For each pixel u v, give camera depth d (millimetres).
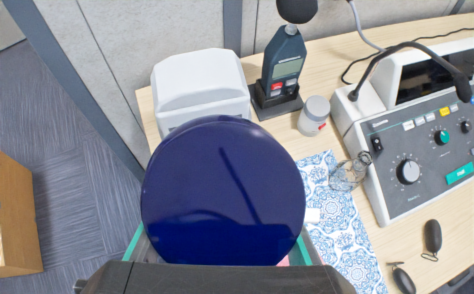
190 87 455
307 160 669
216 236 177
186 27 624
